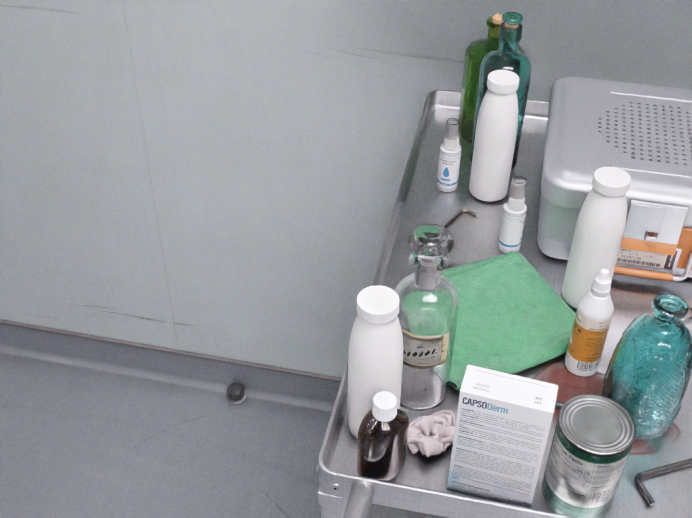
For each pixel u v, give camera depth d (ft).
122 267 6.638
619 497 3.022
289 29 5.101
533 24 4.765
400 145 5.429
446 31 4.899
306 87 5.317
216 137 5.695
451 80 5.079
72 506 6.392
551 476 2.922
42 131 5.980
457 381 3.338
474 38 4.889
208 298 6.645
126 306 6.903
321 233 6.007
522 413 2.703
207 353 7.043
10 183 6.348
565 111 4.048
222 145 5.725
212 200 6.034
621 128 3.943
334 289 6.305
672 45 4.671
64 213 6.418
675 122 3.982
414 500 2.966
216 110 5.564
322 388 6.979
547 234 3.866
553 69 4.901
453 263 3.930
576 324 3.308
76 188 6.239
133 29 5.327
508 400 2.697
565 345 3.482
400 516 4.387
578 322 3.291
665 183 3.632
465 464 2.934
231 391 7.050
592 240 3.466
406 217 4.176
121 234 6.425
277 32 5.129
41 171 6.210
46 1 5.337
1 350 7.527
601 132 3.918
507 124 3.990
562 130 3.936
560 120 4.010
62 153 6.064
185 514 6.346
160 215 6.225
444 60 5.010
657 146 3.836
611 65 4.814
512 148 4.104
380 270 3.843
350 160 5.579
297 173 5.734
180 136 5.753
